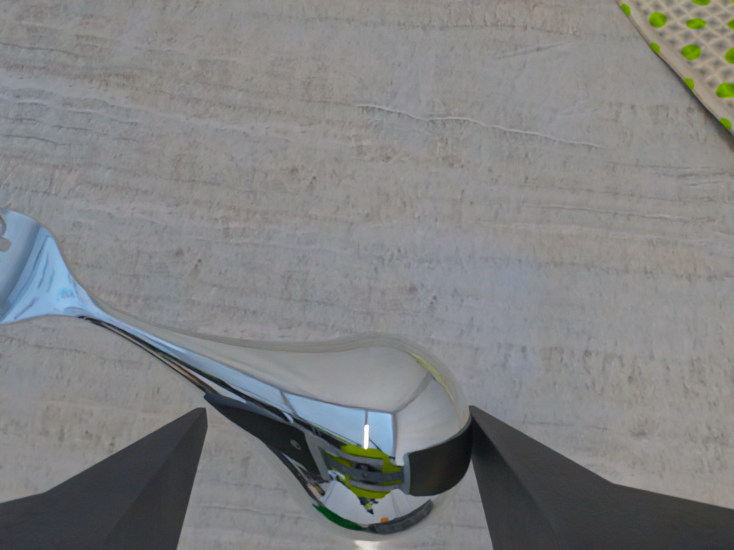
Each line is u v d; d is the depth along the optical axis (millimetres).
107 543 72
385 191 280
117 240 278
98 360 264
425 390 107
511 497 95
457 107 291
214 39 304
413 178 282
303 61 299
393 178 282
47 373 263
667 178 278
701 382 255
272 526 244
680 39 290
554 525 77
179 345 115
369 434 100
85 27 308
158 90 297
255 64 299
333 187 282
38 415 258
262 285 270
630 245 271
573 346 260
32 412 259
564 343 260
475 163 283
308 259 273
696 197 276
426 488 102
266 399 105
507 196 278
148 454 100
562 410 253
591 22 301
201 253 275
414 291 268
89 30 307
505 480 99
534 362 259
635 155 282
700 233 271
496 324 263
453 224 275
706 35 286
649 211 275
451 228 275
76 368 263
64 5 312
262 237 276
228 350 113
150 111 294
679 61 285
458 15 304
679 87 290
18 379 262
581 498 85
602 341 260
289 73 298
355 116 291
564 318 263
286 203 280
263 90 296
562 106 289
